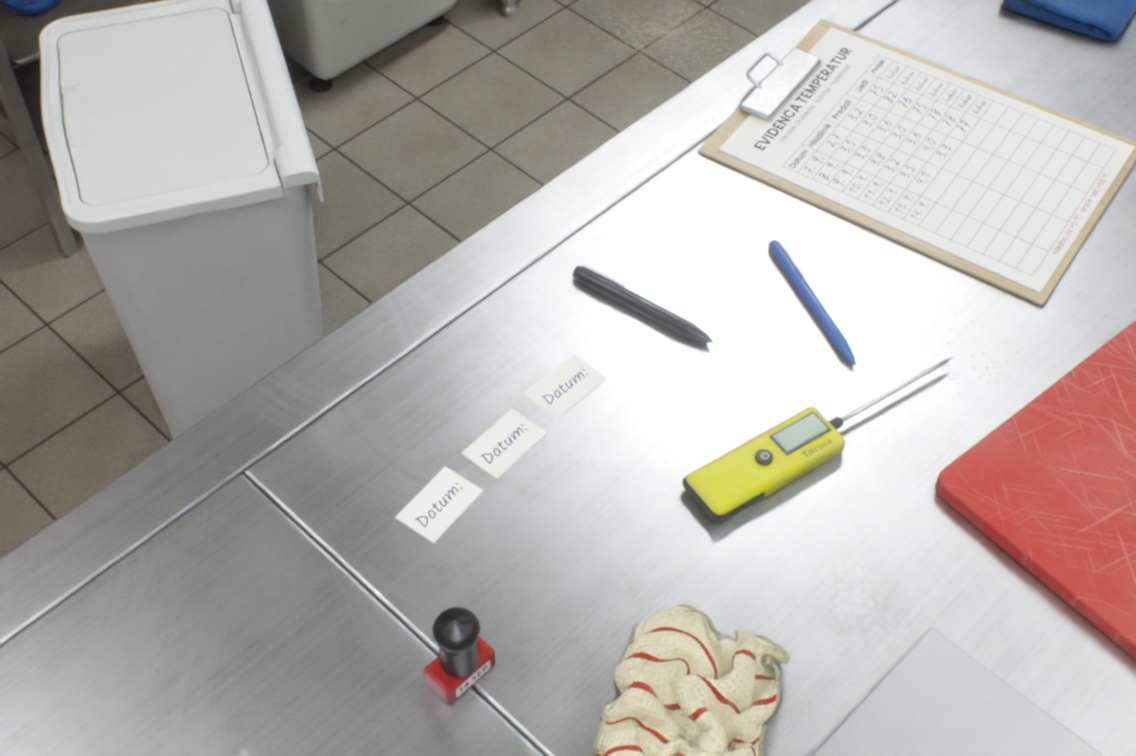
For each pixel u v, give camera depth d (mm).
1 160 2555
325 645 938
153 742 893
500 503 1010
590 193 1214
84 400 2210
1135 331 1102
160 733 897
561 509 1008
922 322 1124
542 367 1091
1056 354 1104
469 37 2795
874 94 1292
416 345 1105
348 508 1006
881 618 955
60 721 902
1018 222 1189
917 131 1260
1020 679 928
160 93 1809
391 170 2550
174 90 1813
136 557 979
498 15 2841
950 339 1113
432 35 2798
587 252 1169
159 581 967
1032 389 1082
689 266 1160
